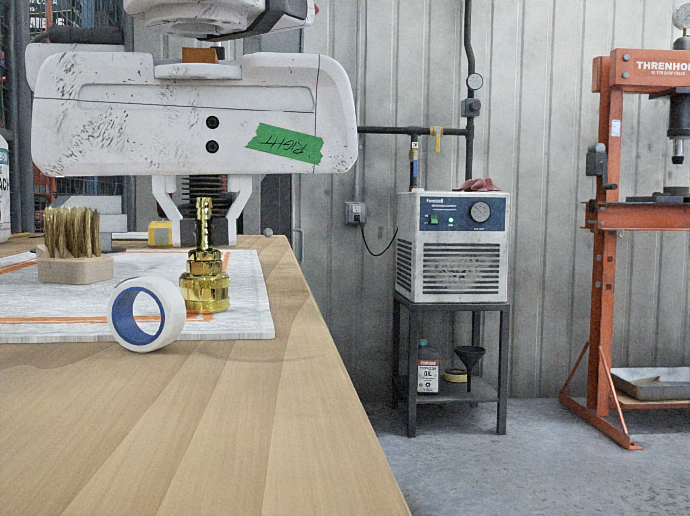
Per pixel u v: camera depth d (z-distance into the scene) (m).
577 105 3.330
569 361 3.435
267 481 0.189
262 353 0.346
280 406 0.258
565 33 3.285
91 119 0.410
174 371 0.308
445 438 2.823
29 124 1.786
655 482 2.402
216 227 0.440
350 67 3.192
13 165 1.737
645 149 3.376
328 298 3.283
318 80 0.428
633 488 2.349
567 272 3.388
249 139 0.428
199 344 0.366
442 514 2.136
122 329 0.347
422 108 3.249
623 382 3.009
